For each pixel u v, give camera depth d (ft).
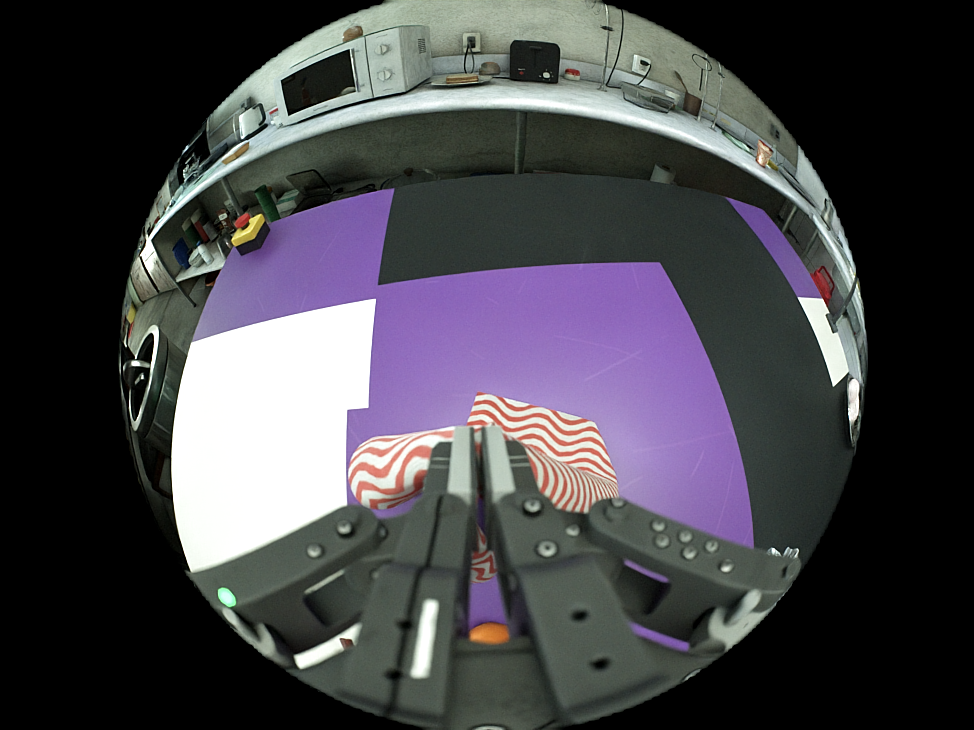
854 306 1.319
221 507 0.860
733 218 1.841
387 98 2.214
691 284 1.423
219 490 0.897
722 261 1.541
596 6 1.284
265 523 0.864
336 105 2.157
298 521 0.888
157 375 1.318
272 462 0.991
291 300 1.390
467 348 1.235
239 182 4.107
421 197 1.778
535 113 3.569
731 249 1.616
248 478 0.947
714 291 1.407
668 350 1.226
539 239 1.551
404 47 1.691
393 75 1.946
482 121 3.759
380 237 1.589
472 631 0.671
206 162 2.425
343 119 1.999
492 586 0.815
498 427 0.319
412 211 1.701
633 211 1.725
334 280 1.440
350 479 0.547
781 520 0.786
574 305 1.337
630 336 1.259
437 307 1.335
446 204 1.724
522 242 1.538
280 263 1.545
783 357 1.203
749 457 0.969
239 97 1.951
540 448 1.039
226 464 0.963
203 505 0.840
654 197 1.844
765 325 1.306
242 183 4.162
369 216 1.702
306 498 0.935
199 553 0.686
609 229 1.613
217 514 0.838
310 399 1.128
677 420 1.073
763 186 3.460
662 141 3.555
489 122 3.772
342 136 3.813
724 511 0.875
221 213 3.875
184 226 3.598
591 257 1.490
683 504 0.913
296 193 4.385
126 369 0.884
